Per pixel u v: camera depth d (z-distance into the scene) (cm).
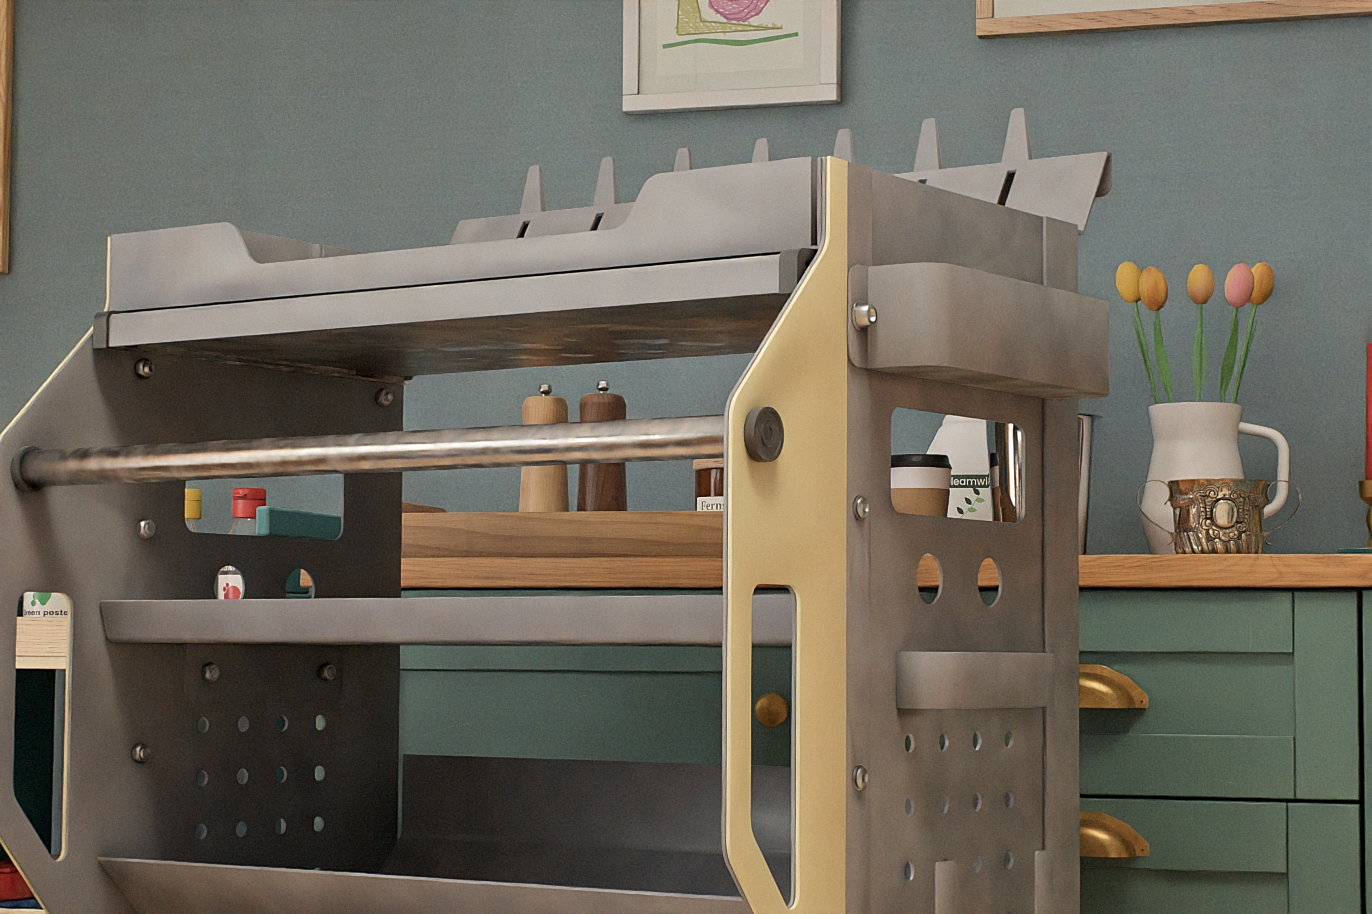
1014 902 200.1
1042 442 205.9
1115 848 245.6
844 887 181.3
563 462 182.9
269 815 232.1
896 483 277.3
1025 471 203.6
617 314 200.6
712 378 307.6
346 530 240.8
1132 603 249.0
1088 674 248.2
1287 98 291.2
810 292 180.4
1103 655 250.3
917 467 276.2
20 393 332.6
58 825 327.4
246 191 325.7
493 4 318.2
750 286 183.4
